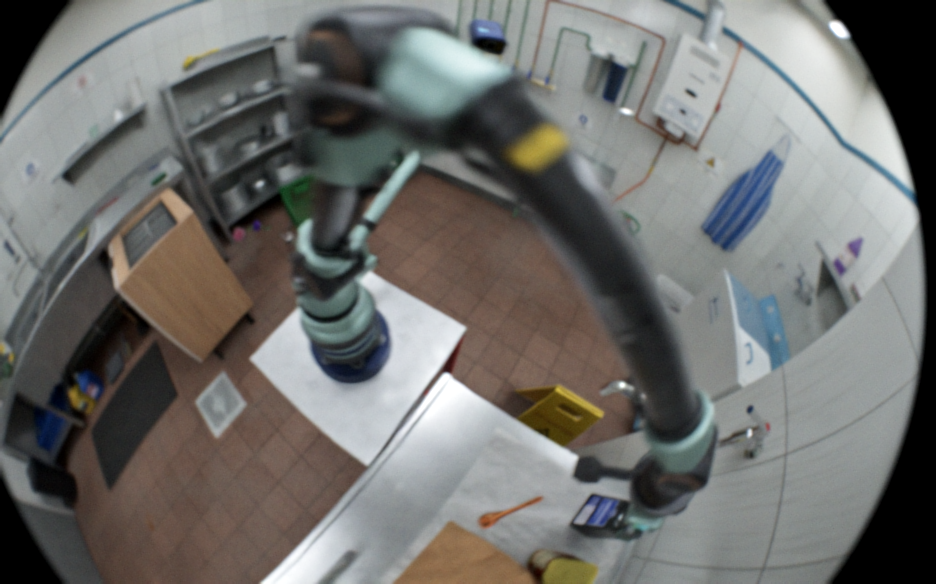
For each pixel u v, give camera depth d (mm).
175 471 838
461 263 1925
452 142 104
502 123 74
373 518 362
